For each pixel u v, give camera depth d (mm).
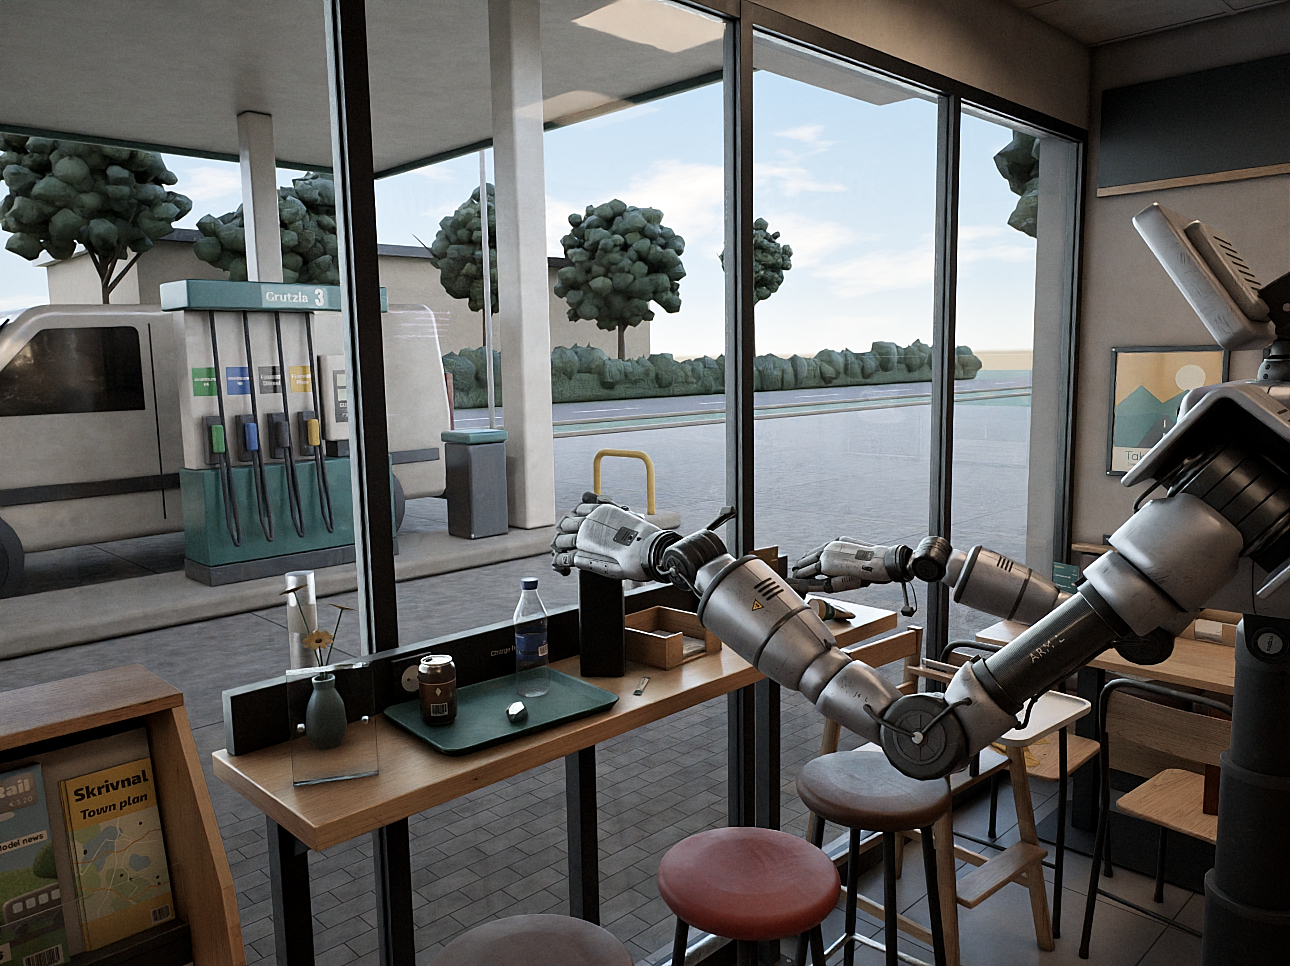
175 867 1445
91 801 1401
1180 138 3706
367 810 1412
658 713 1834
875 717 1352
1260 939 1511
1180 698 2446
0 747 1236
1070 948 2770
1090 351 4044
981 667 1318
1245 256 3609
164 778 1438
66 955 1349
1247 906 1520
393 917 1927
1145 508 1246
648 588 2280
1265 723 1491
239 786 1547
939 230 3275
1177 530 1191
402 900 1939
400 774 1523
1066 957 2729
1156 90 3748
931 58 3072
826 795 2093
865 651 2753
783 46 2811
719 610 1500
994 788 3365
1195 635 3220
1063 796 2809
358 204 1752
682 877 1771
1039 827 3454
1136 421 3932
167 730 1404
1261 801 1497
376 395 1808
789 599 1485
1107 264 3960
